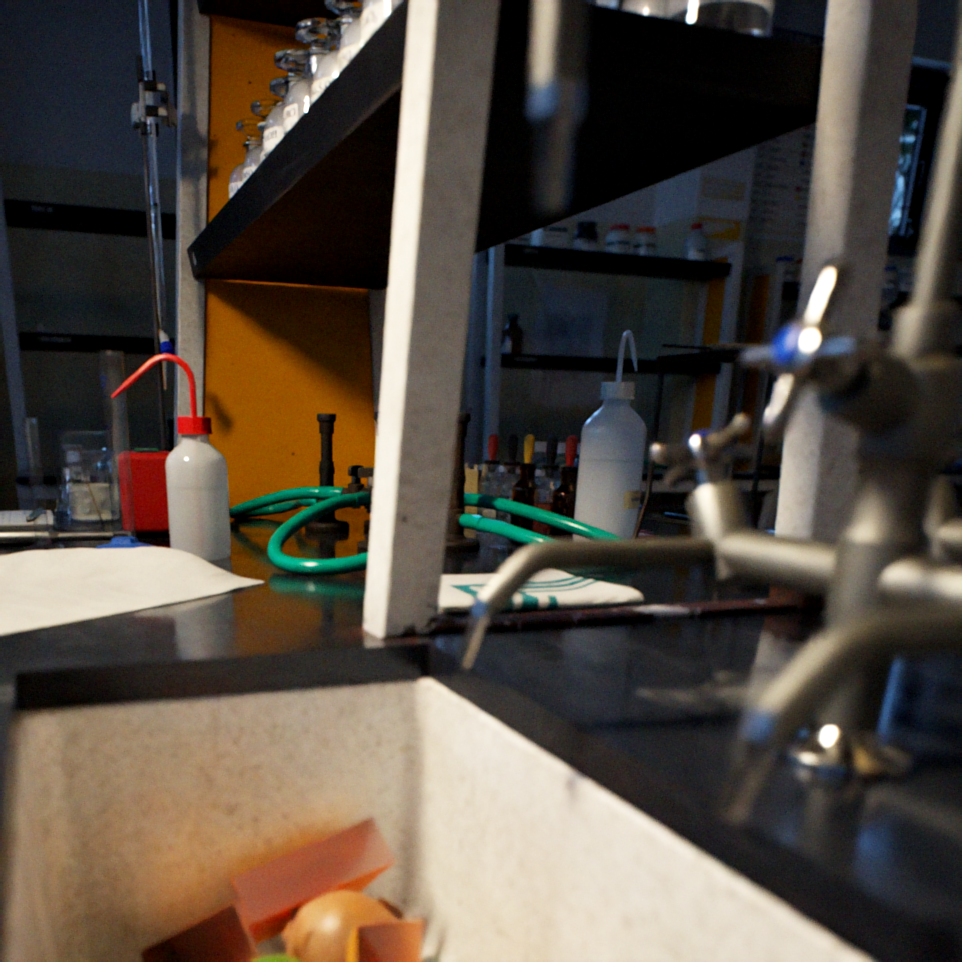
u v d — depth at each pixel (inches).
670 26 22.25
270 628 24.09
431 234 20.36
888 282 151.40
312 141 29.41
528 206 35.05
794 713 9.45
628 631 24.31
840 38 23.13
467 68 19.53
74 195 113.61
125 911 21.90
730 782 9.82
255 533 45.41
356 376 58.32
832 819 12.62
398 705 22.83
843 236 24.02
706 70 22.89
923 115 157.69
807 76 23.85
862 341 11.33
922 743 15.79
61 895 21.01
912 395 12.59
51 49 108.19
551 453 45.76
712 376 134.58
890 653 9.66
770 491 125.70
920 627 9.69
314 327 56.50
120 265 117.74
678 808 13.91
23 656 20.86
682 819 13.84
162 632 23.46
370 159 29.19
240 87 51.09
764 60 23.32
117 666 20.23
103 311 118.74
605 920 15.91
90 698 20.25
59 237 114.48
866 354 11.38
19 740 18.13
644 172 30.24
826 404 12.96
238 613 25.96
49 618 24.73
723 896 13.00
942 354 12.90
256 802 22.26
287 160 32.14
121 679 20.35
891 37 22.61
